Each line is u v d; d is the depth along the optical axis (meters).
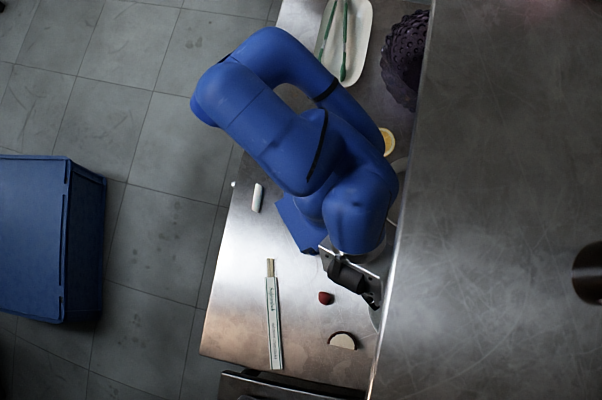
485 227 0.450
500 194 0.460
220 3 2.183
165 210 1.886
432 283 0.433
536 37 0.513
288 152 0.609
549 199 0.458
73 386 1.629
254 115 0.604
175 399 1.644
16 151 1.950
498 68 0.501
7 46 2.120
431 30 0.514
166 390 1.654
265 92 0.621
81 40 2.126
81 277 1.641
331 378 0.899
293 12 1.153
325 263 0.736
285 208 0.933
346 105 0.747
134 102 2.030
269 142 0.608
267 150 0.610
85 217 1.729
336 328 0.932
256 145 0.611
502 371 0.406
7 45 2.122
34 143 1.964
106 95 2.039
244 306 0.943
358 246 0.644
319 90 0.739
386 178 0.666
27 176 1.597
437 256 0.441
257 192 1.003
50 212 1.558
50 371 1.642
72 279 1.571
